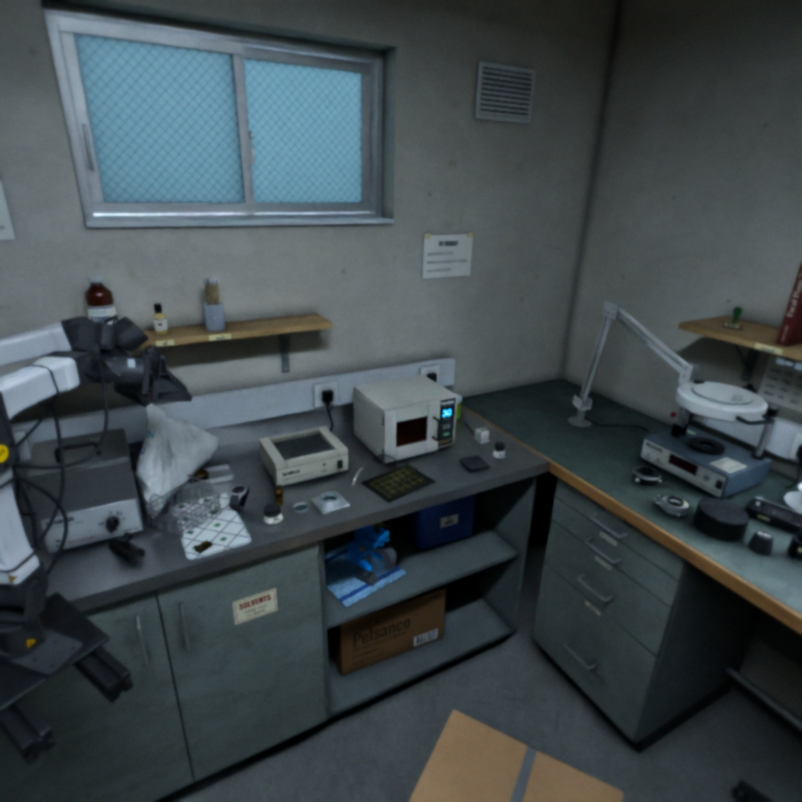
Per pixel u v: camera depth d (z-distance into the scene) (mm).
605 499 1519
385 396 1672
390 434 1607
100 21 1300
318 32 1456
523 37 1753
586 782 1320
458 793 1287
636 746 1701
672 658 1533
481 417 2005
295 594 1411
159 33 1363
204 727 1423
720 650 1706
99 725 1262
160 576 1175
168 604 1235
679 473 1602
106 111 1374
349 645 1770
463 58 1680
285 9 1399
